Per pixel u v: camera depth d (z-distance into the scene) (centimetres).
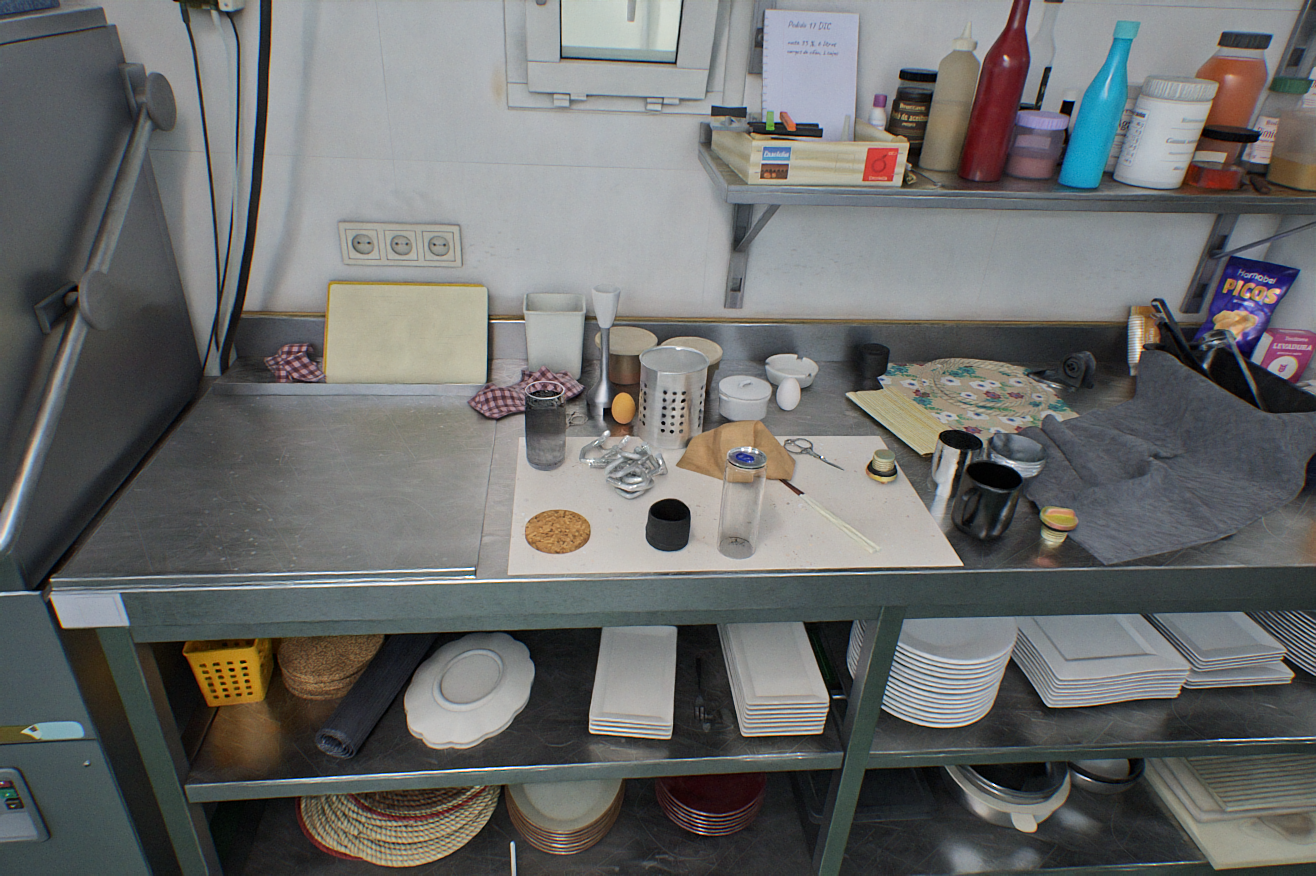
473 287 167.7
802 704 141.8
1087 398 174.5
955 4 153.0
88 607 110.6
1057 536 129.4
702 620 126.1
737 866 163.3
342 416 151.3
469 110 153.8
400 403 156.6
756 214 168.6
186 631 117.6
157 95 135.8
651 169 162.2
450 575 114.6
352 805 165.7
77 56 122.1
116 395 131.1
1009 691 158.5
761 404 154.4
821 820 172.2
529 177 160.7
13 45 108.2
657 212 166.5
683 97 153.8
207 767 135.5
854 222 171.4
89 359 123.9
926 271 178.4
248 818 167.1
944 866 165.9
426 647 156.0
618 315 176.5
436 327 165.3
